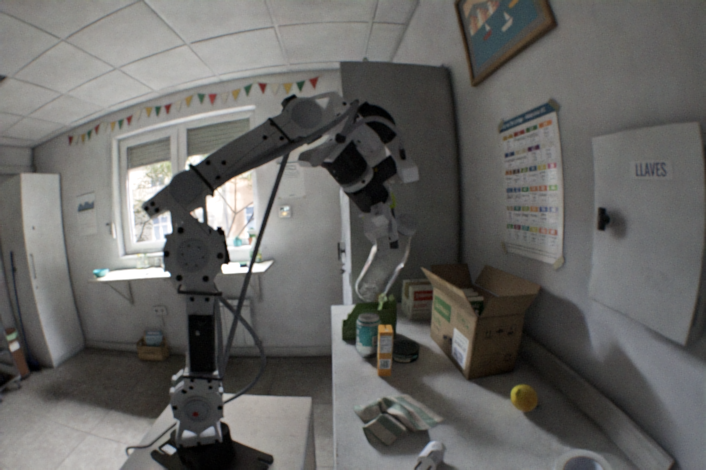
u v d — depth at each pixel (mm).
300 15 1311
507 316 604
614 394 369
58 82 1324
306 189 2386
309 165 393
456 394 598
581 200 477
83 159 2359
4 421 1351
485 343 619
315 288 2584
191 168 329
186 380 384
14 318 2209
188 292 366
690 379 184
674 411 204
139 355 2651
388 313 893
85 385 2098
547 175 584
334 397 639
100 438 1496
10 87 1038
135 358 2681
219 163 343
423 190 1157
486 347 622
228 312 2541
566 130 473
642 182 245
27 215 1988
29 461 1093
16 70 917
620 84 266
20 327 2237
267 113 2237
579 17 280
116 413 1789
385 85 1053
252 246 2407
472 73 820
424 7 1060
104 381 2203
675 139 157
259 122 2259
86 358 2605
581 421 406
